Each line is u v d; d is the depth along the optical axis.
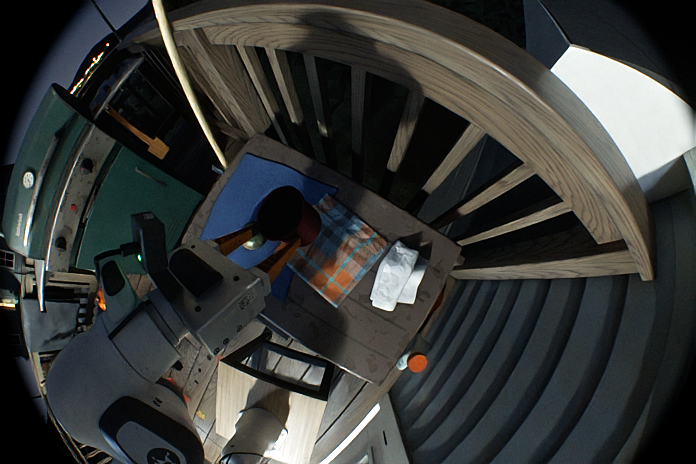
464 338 0.684
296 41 0.262
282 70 0.412
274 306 0.485
